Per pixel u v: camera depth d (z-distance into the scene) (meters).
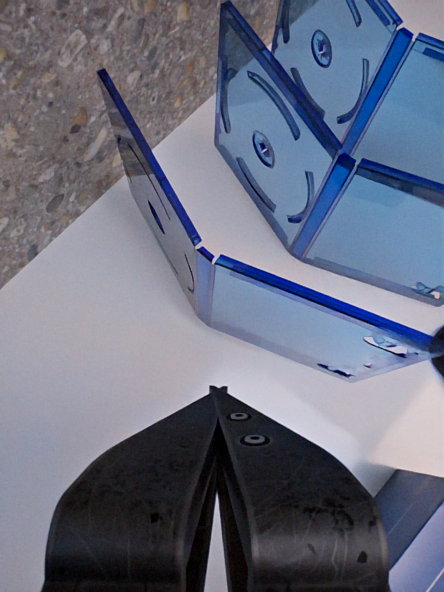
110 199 0.337
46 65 0.214
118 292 0.319
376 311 0.323
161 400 0.301
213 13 0.289
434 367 0.314
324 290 0.326
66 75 0.229
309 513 0.068
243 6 0.310
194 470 0.081
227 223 0.336
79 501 0.069
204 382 0.305
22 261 0.314
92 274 0.322
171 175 0.344
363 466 0.295
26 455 0.288
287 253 0.332
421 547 0.215
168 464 0.083
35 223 0.296
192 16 0.275
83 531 0.066
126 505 0.068
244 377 0.307
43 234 0.312
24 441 0.291
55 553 0.065
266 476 0.078
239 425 0.104
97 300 0.317
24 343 0.307
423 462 0.297
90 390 0.301
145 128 0.321
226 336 0.314
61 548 0.065
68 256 0.324
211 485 0.113
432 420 0.305
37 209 0.287
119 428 0.295
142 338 0.311
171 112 0.334
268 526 0.066
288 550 0.065
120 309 0.316
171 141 0.352
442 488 0.230
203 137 0.354
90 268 0.323
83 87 0.244
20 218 0.279
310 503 0.069
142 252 0.327
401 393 0.309
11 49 0.193
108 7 0.219
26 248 0.307
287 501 0.070
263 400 0.304
